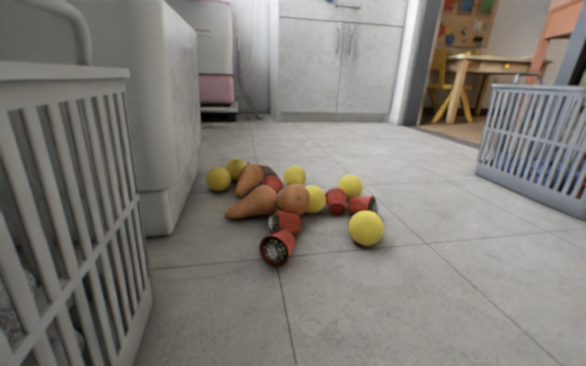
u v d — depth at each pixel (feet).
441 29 7.320
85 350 0.966
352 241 1.696
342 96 6.008
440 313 1.191
